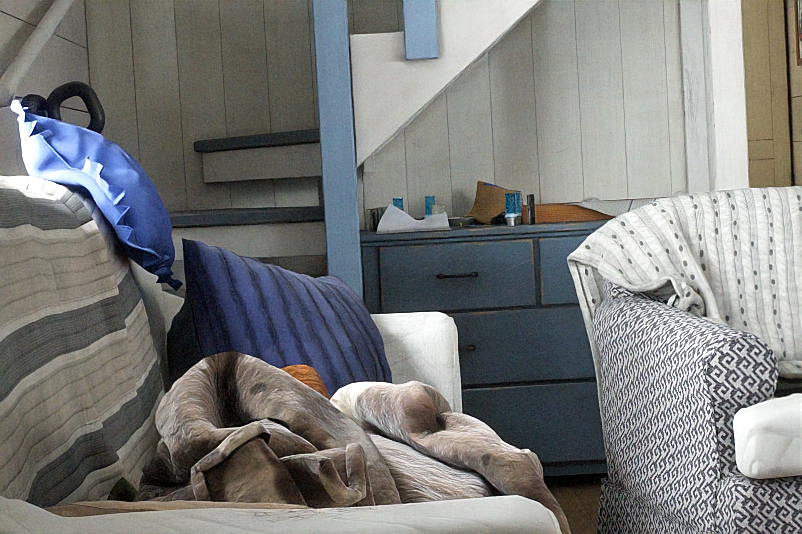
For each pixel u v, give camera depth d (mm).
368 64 4470
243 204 5274
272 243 4623
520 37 5259
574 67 5268
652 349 3569
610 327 3831
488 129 5273
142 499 1942
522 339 4845
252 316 3042
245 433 1792
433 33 4430
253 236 4641
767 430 3218
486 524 1387
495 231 4820
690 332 3448
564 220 4938
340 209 4449
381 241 4831
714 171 4518
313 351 3051
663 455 3557
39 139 2932
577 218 4936
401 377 3368
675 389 3471
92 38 5238
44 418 2146
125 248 3063
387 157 5273
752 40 7537
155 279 3326
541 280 4838
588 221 4879
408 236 4816
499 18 4469
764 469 3223
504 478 1975
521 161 5280
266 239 4628
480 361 4846
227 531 1413
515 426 4836
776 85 7545
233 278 3058
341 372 3049
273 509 1503
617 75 5271
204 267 3053
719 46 4484
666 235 3883
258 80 5254
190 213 4689
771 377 3337
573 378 4854
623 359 3766
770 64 7539
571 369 4852
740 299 3894
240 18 5243
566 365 4851
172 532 1413
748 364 3323
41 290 2257
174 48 5245
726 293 3886
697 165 5274
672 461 3521
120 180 2942
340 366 3058
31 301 2188
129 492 2270
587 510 4616
